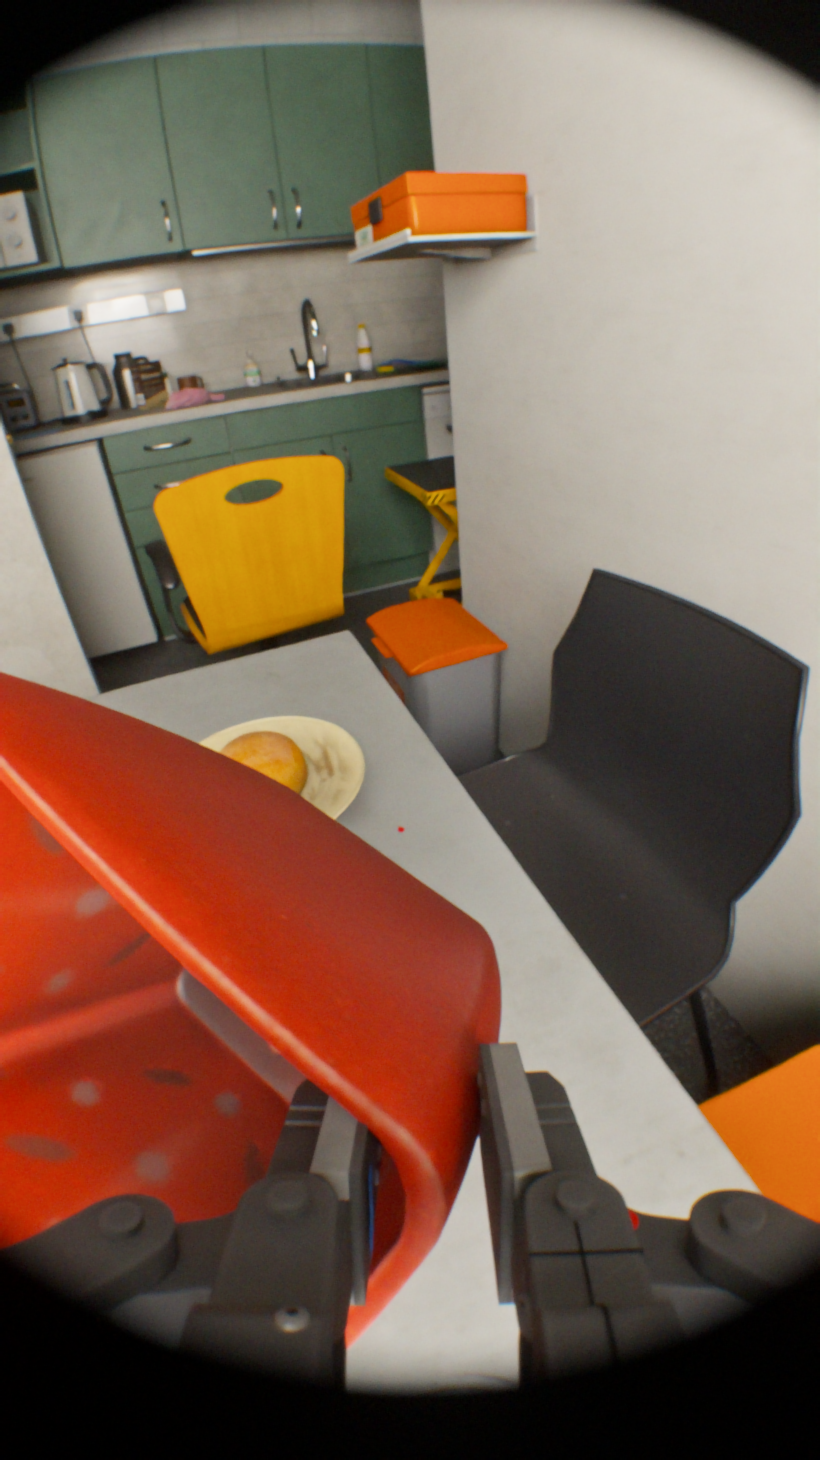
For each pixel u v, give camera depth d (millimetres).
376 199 1008
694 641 742
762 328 674
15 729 143
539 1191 68
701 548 873
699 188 682
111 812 131
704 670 733
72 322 2352
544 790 968
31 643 1475
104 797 136
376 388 2402
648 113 703
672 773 809
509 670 1596
